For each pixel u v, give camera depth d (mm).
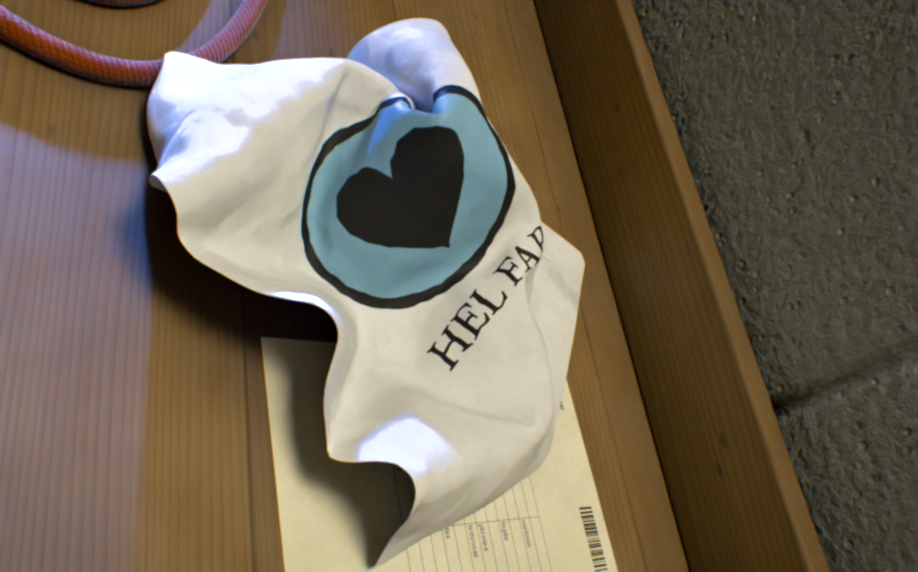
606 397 449
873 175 406
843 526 390
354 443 297
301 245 351
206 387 300
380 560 302
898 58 406
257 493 294
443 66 350
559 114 560
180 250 320
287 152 314
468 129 339
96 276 293
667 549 423
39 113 308
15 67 311
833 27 437
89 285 290
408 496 335
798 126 444
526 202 384
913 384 376
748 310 449
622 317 491
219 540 277
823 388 411
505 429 332
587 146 540
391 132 332
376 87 357
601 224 518
